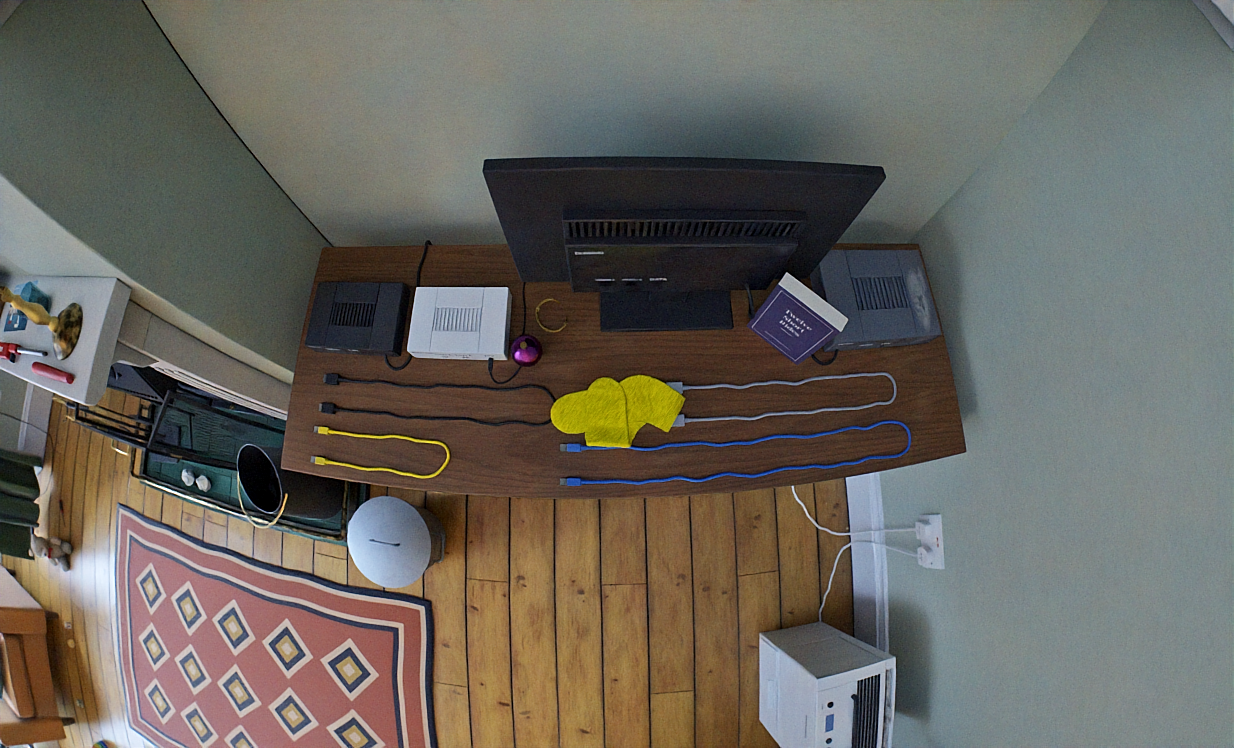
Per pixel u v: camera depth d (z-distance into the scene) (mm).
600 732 1025
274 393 970
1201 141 305
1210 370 292
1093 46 488
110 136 409
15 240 339
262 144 757
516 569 1279
